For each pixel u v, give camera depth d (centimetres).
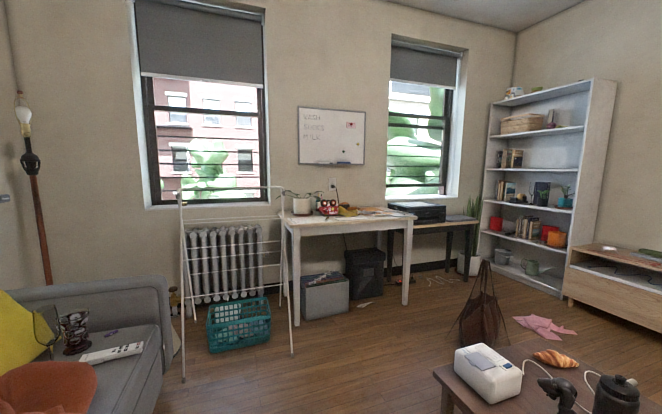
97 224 186.0
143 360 96.6
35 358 92.7
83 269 186.9
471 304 172.2
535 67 270.1
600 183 222.7
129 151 186.2
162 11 191.1
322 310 198.1
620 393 62.4
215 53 205.3
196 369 147.5
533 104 270.9
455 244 299.1
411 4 237.4
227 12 201.0
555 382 74.2
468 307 172.1
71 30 167.3
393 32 239.0
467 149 285.7
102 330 113.3
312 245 241.8
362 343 170.3
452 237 280.7
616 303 186.0
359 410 123.4
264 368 148.6
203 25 200.5
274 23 205.5
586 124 207.3
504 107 288.5
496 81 285.9
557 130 228.1
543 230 257.3
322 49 220.3
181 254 145.8
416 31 246.3
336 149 236.0
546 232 255.5
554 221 257.3
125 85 180.3
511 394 80.0
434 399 129.6
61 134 172.8
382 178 256.2
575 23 237.4
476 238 279.3
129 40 178.9
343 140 237.0
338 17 221.0
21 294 106.6
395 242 271.6
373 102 242.0
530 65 274.5
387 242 259.2
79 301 109.3
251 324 180.4
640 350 165.9
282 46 209.7
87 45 170.9
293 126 221.3
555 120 253.0
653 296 169.2
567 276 213.2
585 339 176.1
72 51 168.9
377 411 123.0
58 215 178.1
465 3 235.3
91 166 180.3
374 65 237.4
